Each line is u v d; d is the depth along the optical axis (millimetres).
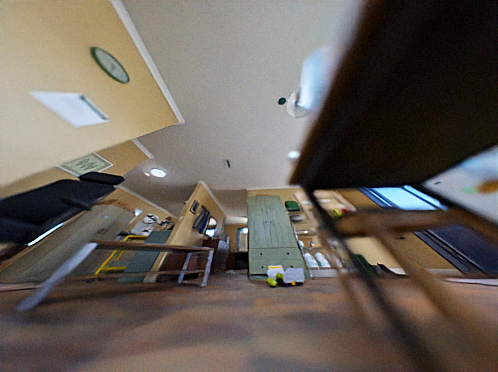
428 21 185
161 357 297
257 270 1693
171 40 1283
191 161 2799
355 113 293
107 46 996
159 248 1220
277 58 1408
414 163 456
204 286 1229
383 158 432
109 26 1025
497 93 267
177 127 2099
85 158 1574
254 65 1455
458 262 1531
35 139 621
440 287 269
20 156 577
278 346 329
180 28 1219
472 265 1493
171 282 1543
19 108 585
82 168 1538
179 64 1438
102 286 1333
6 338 388
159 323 470
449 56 218
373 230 396
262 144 2426
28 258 1981
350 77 298
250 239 2072
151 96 1419
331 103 354
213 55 1380
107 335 395
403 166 470
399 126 330
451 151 408
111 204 2976
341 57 275
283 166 2990
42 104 652
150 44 1305
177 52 1357
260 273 1662
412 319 467
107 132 943
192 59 1405
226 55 1382
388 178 537
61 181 1069
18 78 589
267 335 380
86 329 435
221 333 395
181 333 399
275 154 2655
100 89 922
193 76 1532
